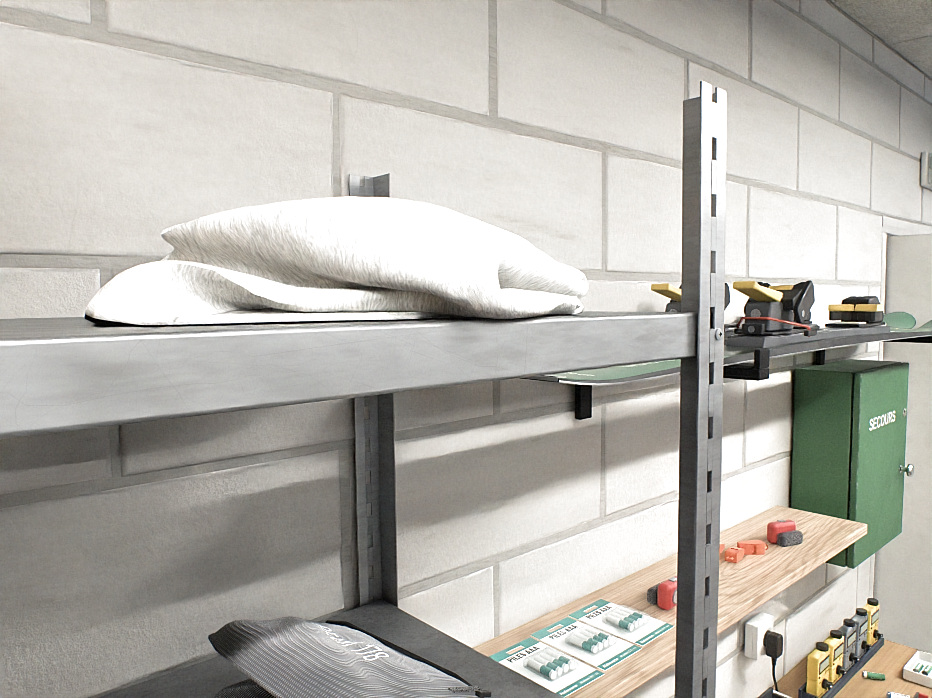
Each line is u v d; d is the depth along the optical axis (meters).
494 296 0.336
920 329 1.621
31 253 0.601
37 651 0.617
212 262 0.379
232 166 0.718
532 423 1.049
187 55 0.683
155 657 0.688
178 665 0.705
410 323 0.321
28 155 0.594
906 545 2.105
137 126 0.653
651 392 1.262
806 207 1.678
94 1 0.624
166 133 0.671
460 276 0.332
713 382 0.500
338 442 0.823
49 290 0.611
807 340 1.089
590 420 1.144
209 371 0.257
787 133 1.590
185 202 0.687
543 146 1.035
